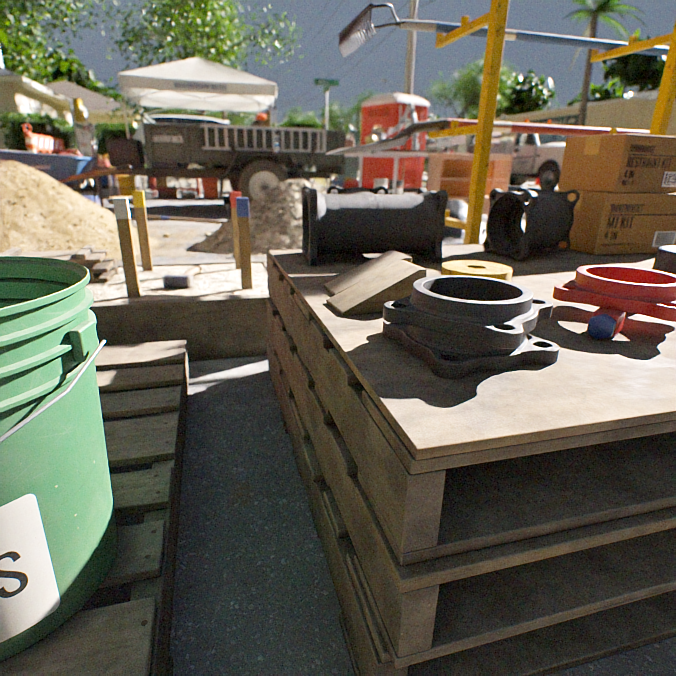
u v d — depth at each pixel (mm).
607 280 677
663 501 514
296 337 914
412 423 430
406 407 458
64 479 470
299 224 3381
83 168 5077
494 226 1313
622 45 1841
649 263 1212
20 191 3015
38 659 471
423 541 434
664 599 672
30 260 578
